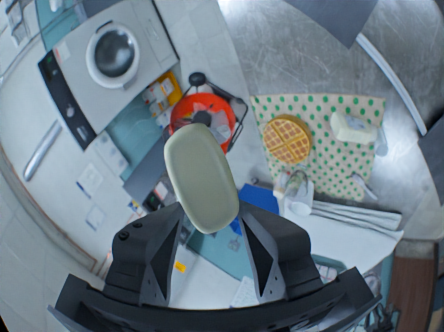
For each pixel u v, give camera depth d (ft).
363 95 1.063
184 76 6.283
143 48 4.448
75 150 5.052
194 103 5.674
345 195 1.886
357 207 1.873
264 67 1.479
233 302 7.400
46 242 3.253
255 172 8.015
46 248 3.041
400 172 1.150
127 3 3.513
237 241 9.910
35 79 2.759
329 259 6.877
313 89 1.343
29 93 2.618
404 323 1.975
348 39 0.827
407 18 0.413
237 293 7.682
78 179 5.225
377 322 0.564
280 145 1.871
